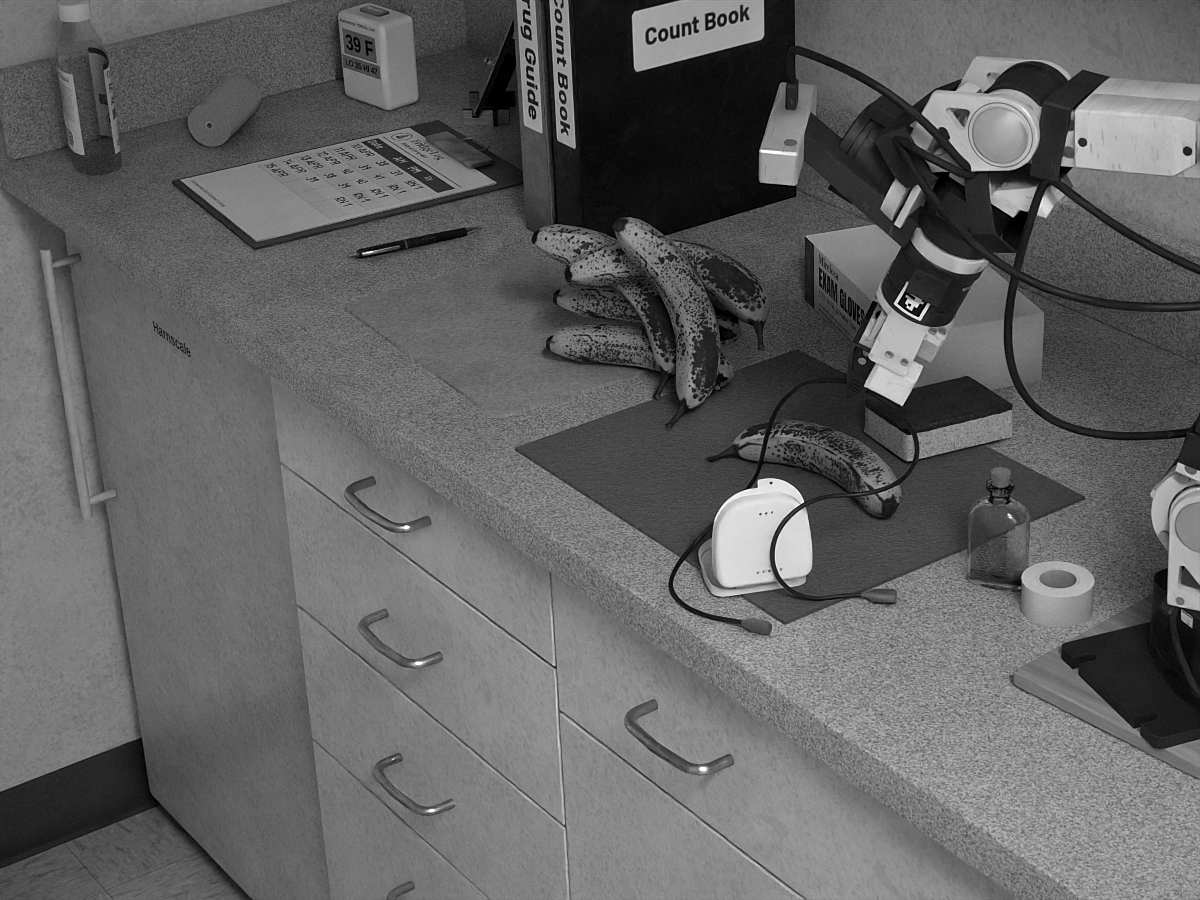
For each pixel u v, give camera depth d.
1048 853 1.536
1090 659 1.701
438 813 2.282
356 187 2.600
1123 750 1.632
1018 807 1.580
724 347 2.219
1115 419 2.060
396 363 2.219
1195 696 1.646
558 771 2.091
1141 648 1.702
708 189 2.468
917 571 1.851
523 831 2.184
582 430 2.077
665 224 2.453
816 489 1.966
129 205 2.597
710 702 1.846
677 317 2.054
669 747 1.919
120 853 3.113
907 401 2.026
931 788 1.603
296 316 2.322
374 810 2.457
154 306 2.630
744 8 2.411
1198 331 2.132
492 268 2.396
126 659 3.105
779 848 1.825
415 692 2.289
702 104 2.425
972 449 2.016
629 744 1.972
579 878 2.119
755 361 2.191
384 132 2.753
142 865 3.089
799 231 2.455
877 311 1.701
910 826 1.673
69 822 3.140
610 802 2.029
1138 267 2.170
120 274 2.686
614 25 2.331
